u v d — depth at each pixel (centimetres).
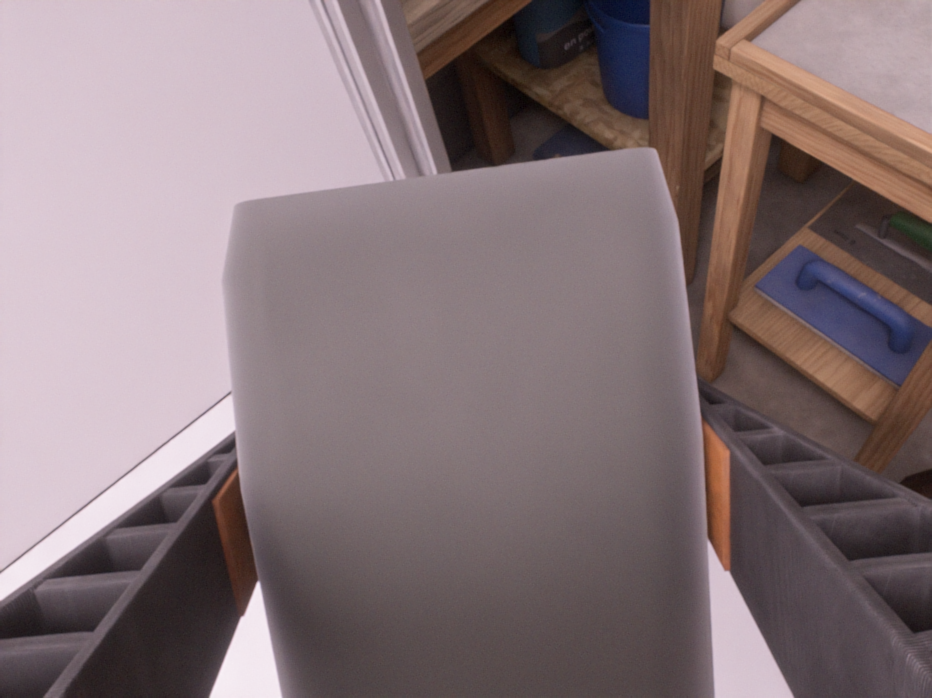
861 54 72.1
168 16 31.2
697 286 142.4
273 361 12.3
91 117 31.7
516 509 11.6
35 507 43.5
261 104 36.5
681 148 108.0
